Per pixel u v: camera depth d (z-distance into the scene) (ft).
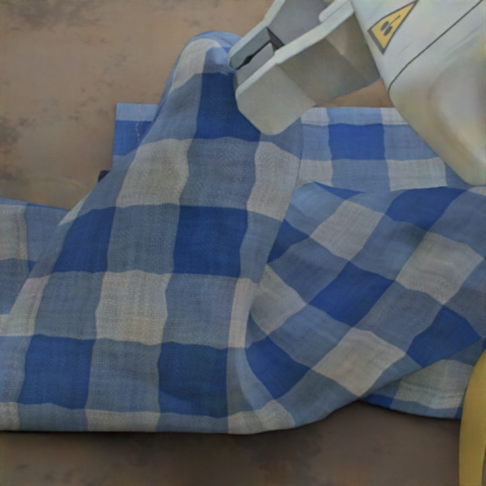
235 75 1.382
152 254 1.382
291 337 1.494
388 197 1.579
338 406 1.431
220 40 1.471
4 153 1.703
